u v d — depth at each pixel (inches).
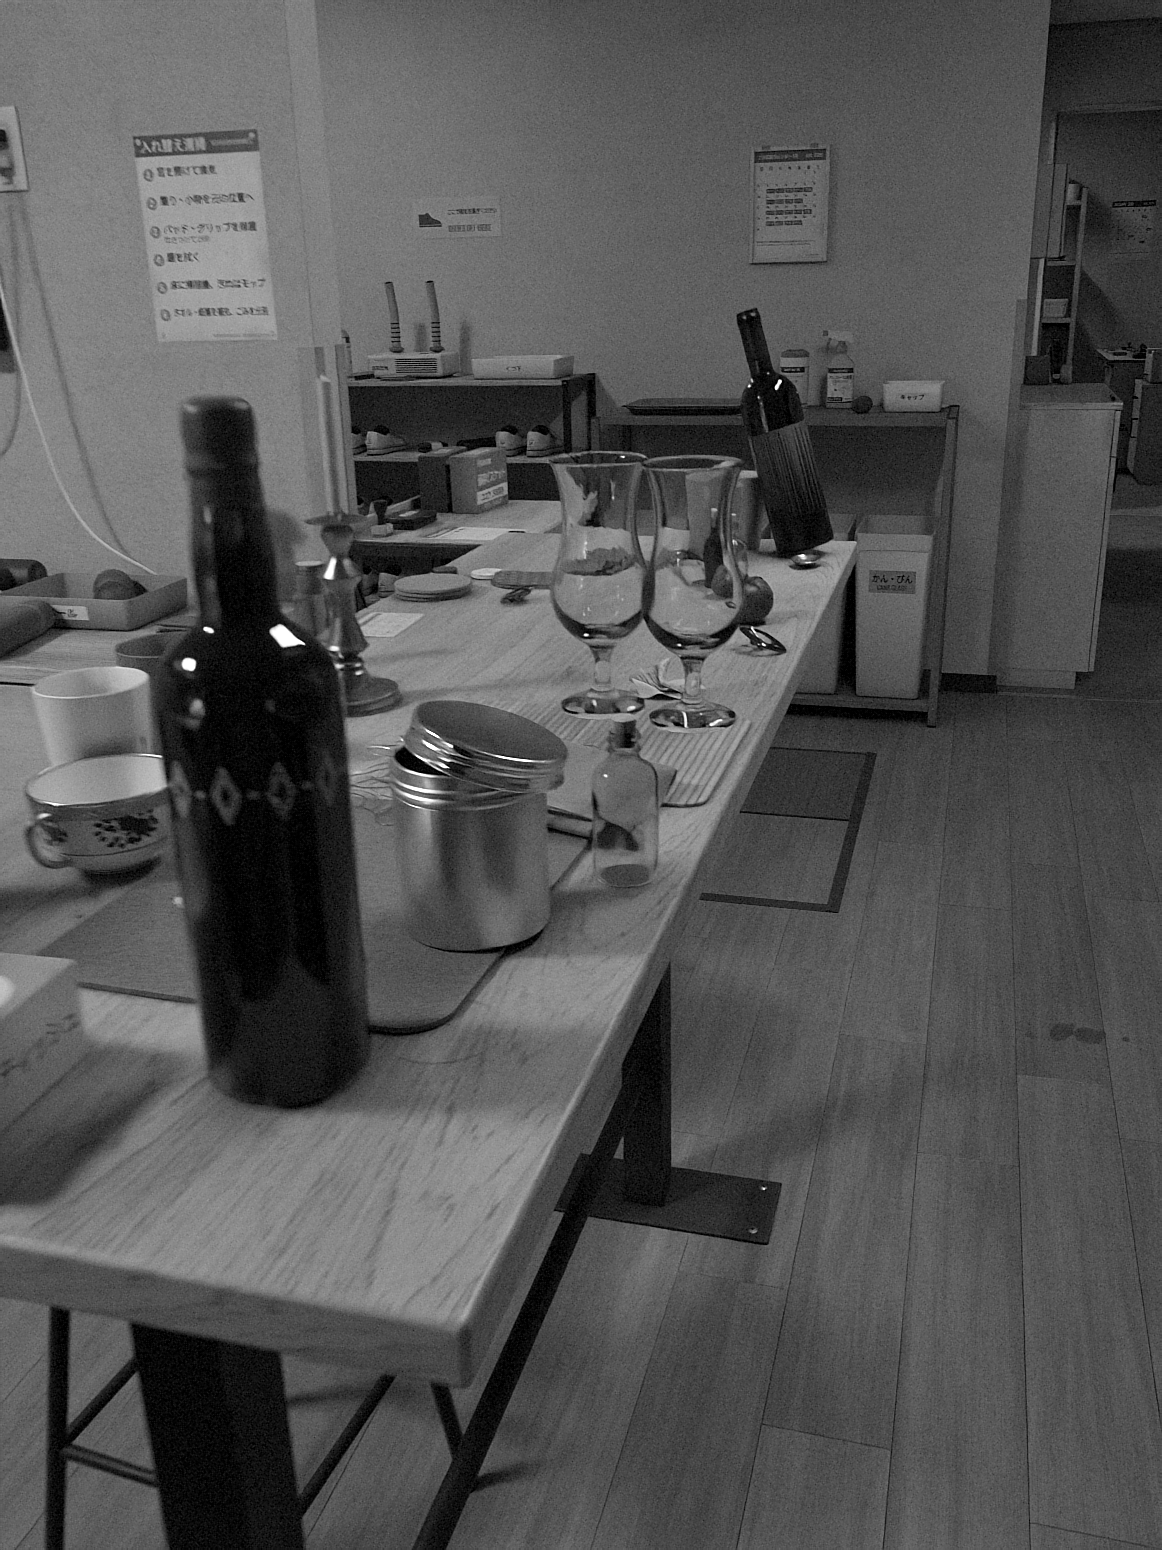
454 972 27.81
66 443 89.43
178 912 30.79
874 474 167.78
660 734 42.03
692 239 164.34
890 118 154.28
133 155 81.66
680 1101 89.08
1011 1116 86.63
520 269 171.05
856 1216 77.83
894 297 160.43
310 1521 59.51
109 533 90.82
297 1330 19.46
